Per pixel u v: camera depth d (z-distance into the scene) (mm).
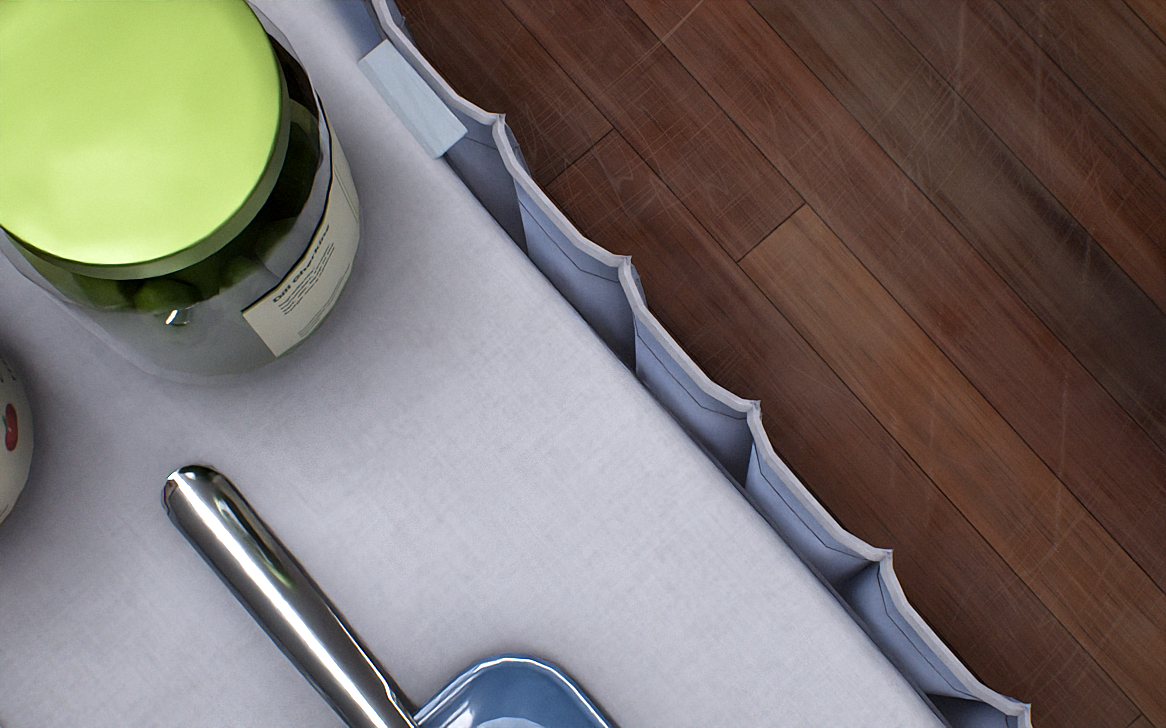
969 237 1472
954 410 1453
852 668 689
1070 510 1441
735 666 690
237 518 690
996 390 1455
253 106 564
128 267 558
